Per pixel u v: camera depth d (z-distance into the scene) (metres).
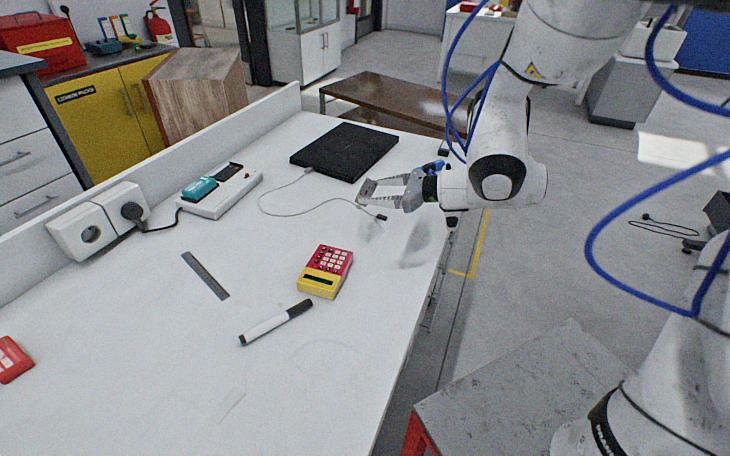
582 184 2.568
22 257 0.633
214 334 0.603
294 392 0.533
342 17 4.973
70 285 0.671
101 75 1.850
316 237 0.805
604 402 0.437
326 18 4.591
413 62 4.883
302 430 0.493
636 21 0.326
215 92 1.745
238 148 1.091
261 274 0.712
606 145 3.092
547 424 0.547
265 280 0.700
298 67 3.673
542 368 0.619
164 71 1.769
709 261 0.343
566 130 3.306
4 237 0.607
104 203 0.705
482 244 2.015
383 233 0.826
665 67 3.010
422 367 1.423
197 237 0.788
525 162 0.546
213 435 0.483
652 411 0.357
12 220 1.486
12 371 0.522
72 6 2.034
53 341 0.580
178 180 0.910
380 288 0.697
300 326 0.622
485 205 0.652
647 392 0.366
